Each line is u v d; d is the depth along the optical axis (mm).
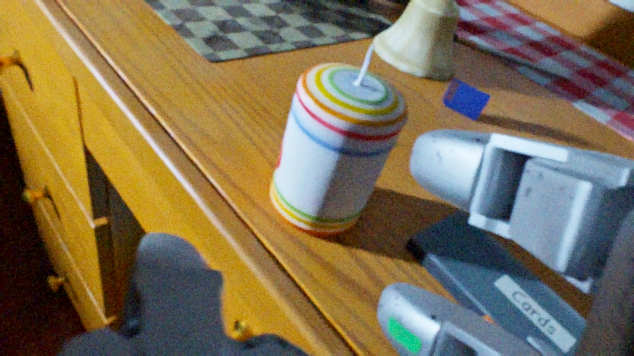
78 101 366
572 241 85
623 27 568
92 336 53
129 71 279
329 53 372
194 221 225
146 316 59
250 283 199
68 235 612
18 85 534
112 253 524
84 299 695
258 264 196
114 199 464
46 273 947
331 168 185
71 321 887
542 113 394
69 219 566
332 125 171
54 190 581
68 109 392
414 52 379
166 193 242
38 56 412
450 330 129
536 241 94
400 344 144
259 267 195
